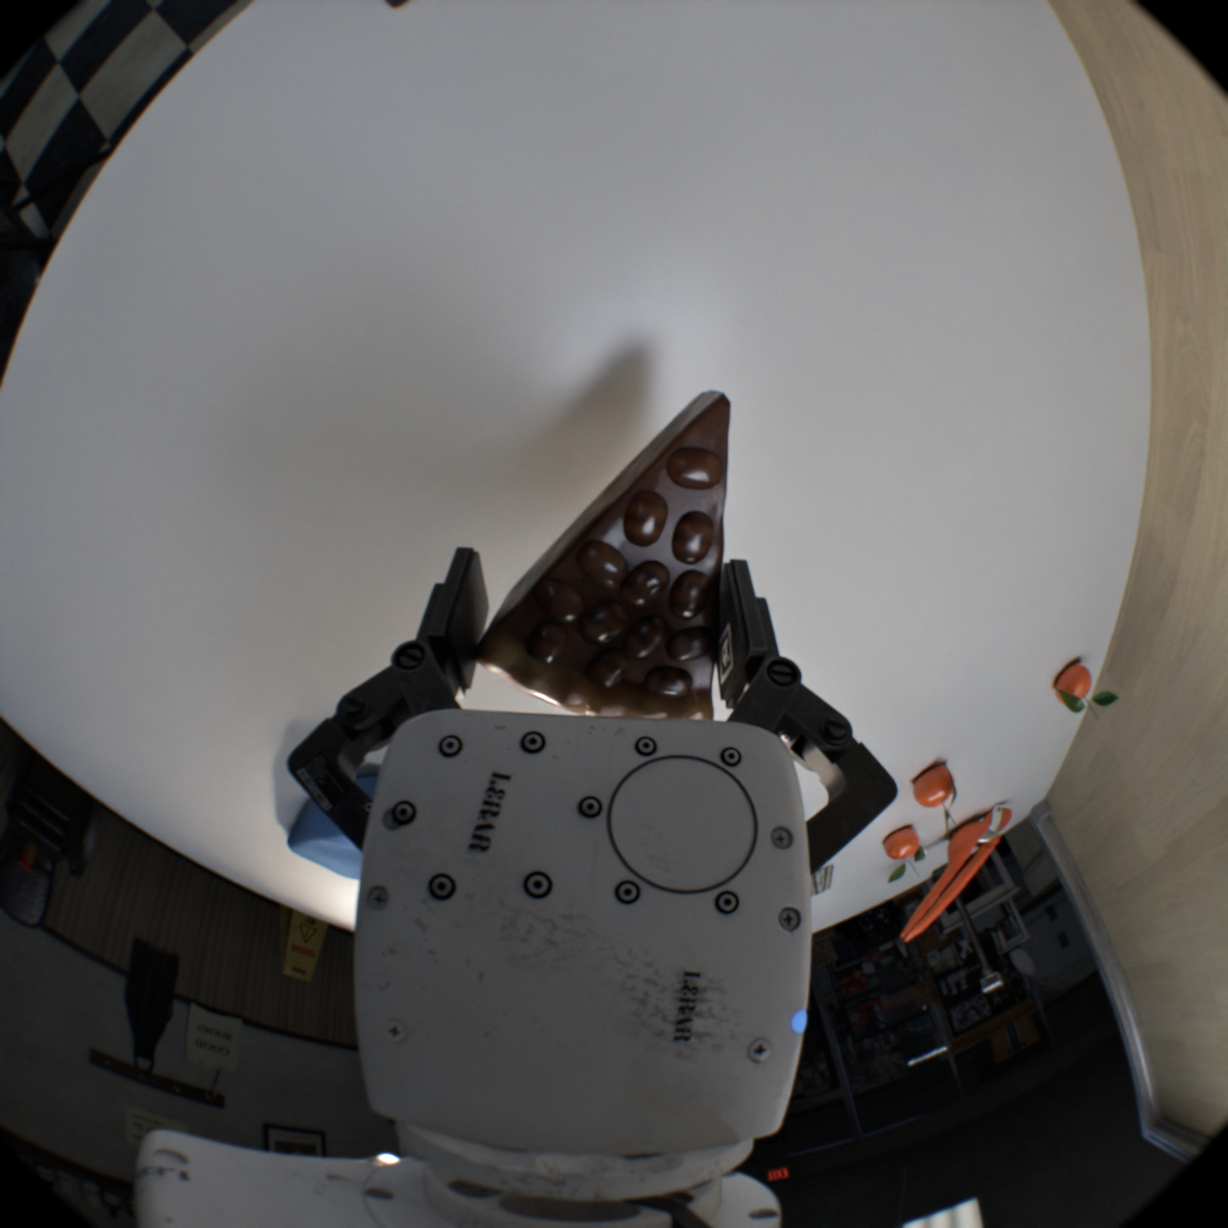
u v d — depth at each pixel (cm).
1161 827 32.6
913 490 24.4
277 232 12.9
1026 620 33.6
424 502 21.7
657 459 14.2
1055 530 27.7
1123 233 12.7
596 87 11.5
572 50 10.2
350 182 12.4
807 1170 258.9
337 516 21.3
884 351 19.3
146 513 18.8
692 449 14.0
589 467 21.8
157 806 35.8
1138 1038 26.2
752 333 18.6
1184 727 27.4
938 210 14.6
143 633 23.2
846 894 75.3
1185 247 8.7
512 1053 6.2
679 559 15.3
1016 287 16.7
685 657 16.6
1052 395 20.8
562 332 17.9
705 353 19.1
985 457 23.4
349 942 289.8
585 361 18.8
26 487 15.0
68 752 29.6
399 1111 5.3
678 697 17.3
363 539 22.3
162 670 25.2
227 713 28.3
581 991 7.1
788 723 13.3
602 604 15.8
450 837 9.2
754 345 19.0
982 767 51.3
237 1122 116.0
